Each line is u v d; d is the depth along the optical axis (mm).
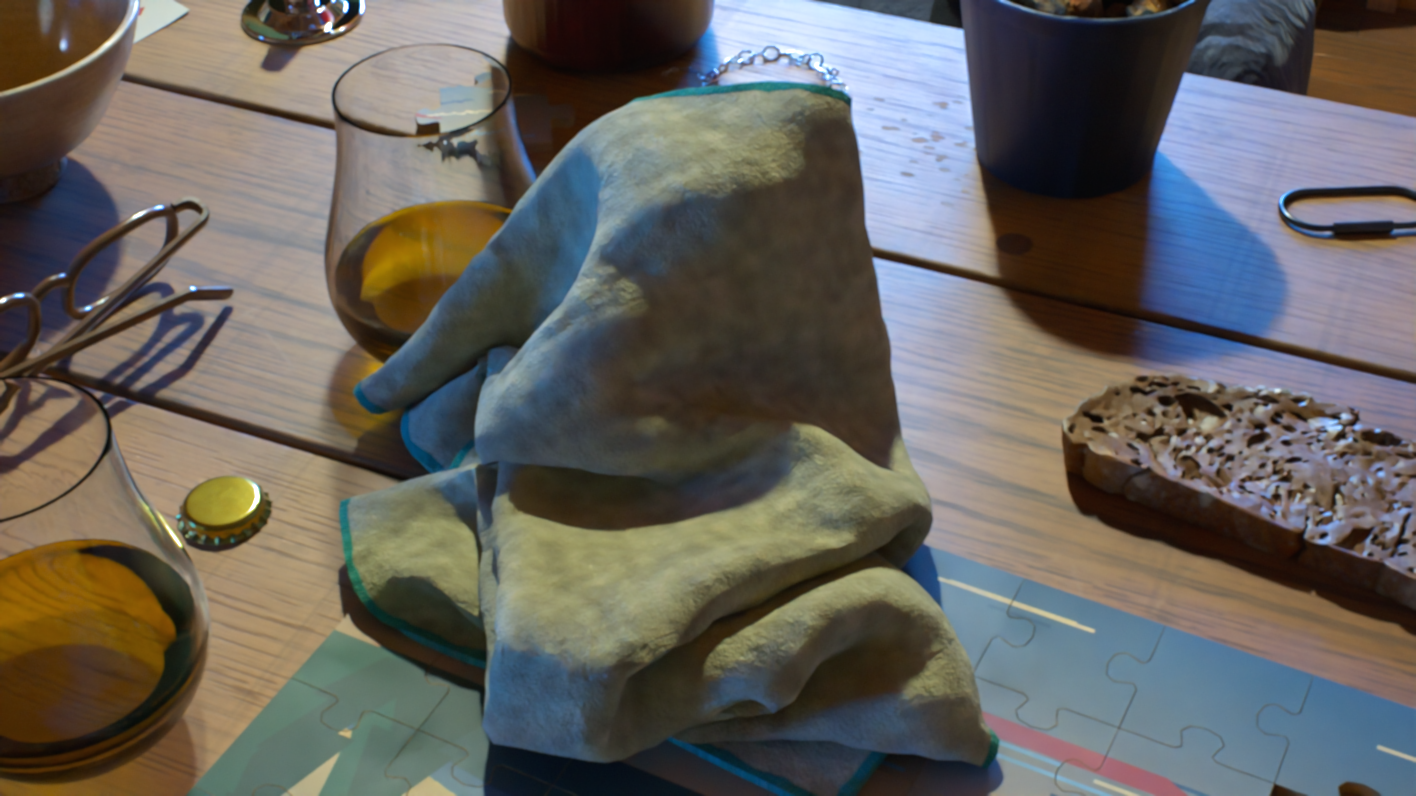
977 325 727
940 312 734
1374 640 604
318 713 578
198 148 825
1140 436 659
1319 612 614
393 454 674
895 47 884
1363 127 830
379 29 900
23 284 752
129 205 792
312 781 558
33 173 791
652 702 547
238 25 904
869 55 879
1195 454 651
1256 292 741
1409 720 573
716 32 896
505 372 608
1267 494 637
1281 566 629
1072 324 727
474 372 670
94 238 775
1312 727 571
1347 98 2280
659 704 546
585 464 595
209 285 750
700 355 613
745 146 617
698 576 551
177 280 753
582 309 597
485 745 568
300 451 676
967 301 739
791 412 631
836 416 644
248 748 568
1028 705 578
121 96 858
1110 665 590
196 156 820
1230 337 724
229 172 811
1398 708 576
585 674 533
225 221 783
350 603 619
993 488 659
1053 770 559
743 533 579
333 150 823
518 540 573
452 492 629
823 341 633
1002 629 602
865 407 651
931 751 554
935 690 554
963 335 723
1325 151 816
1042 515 648
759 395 630
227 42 892
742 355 621
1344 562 618
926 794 553
